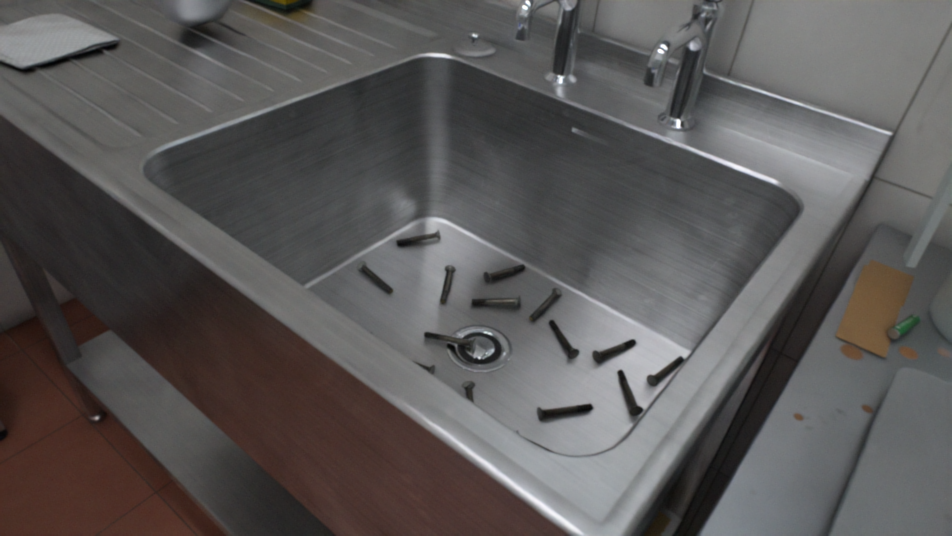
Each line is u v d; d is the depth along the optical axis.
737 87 0.813
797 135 0.794
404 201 1.077
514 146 0.966
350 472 0.590
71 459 1.409
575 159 0.908
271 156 0.825
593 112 0.860
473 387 0.837
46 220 0.847
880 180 0.771
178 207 0.621
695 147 0.799
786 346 0.953
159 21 0.999
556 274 1.024
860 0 0.702
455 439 0.440
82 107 0.771
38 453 1.414
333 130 0.889
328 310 0.528
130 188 0.639
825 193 0.737
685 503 1.162
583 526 0.398
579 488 0.420
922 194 0.750
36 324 1.701
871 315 0.652
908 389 0.554
